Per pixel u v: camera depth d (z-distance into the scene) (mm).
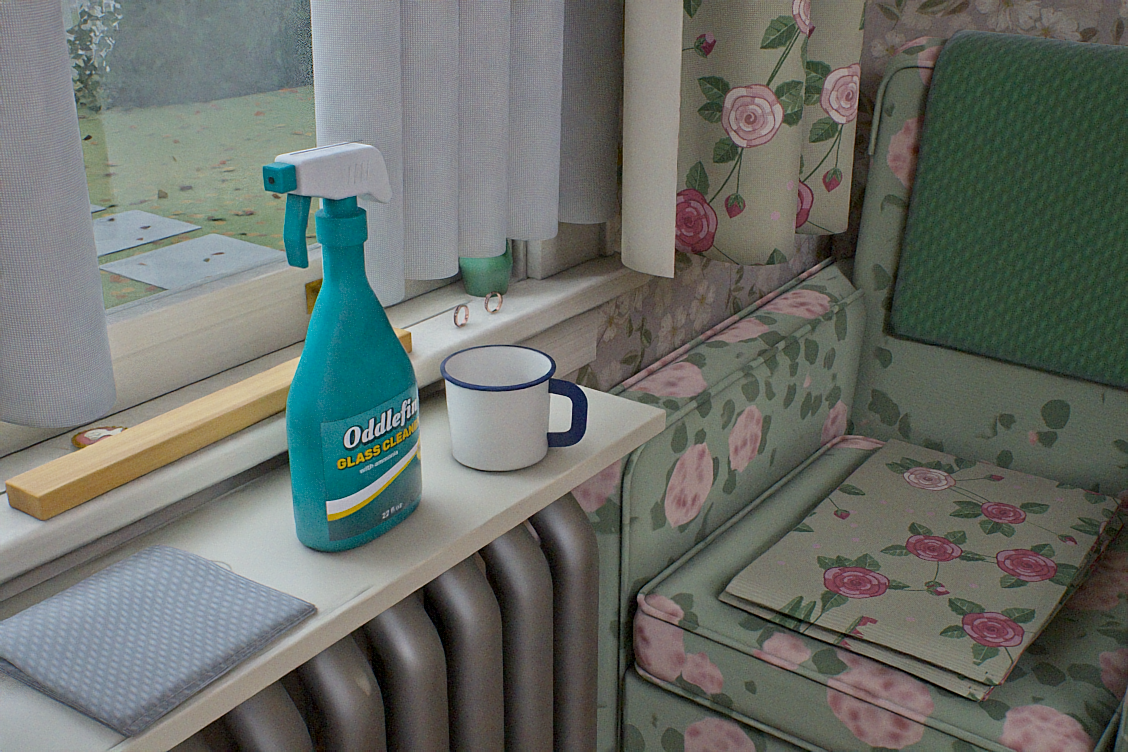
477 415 966
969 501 1407
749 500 1499
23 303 755
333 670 860
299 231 793
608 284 1294
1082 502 1407
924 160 1560
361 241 829
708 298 1607
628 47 1009
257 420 967
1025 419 1559
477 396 959
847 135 1126
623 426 1068
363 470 864
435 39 977
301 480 858
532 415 975
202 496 990
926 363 1620
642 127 1016
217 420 934
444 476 984
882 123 1603
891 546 1317
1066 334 1498
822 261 1859
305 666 863
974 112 1515
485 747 998
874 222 1627
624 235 1070
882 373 1656
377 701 872
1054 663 1189
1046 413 1543
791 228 1076
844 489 1432
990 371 1574
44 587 838
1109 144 1437
